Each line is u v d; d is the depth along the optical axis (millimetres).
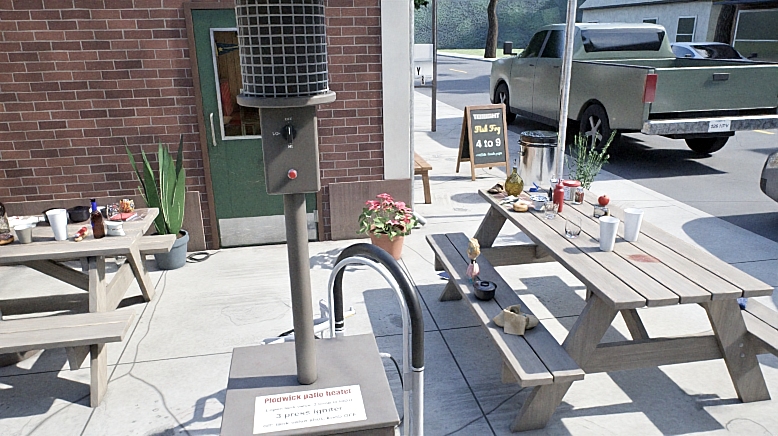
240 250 5001
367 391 1641
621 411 2808
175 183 4452
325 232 5173
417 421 2267
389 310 3872
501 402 2891
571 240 2994
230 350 3411
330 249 4990
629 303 2318
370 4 4625
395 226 4823
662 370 3140
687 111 7090
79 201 4682
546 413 2666
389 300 4017
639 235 3050
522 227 3235
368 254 2247
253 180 4904
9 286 4348
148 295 4014
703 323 3633
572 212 3455
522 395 2944
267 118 1384
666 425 2703
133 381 3119
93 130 4547
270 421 1519
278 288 4237
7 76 4318
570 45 5341
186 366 3253
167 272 4559
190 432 2709
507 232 5340
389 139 5002
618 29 8909
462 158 7560
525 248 3921
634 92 7108
